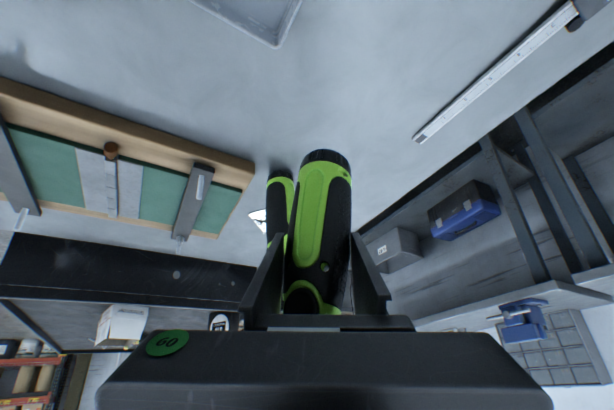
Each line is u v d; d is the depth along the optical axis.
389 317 0.088
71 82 0.239
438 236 1.913
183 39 0.217
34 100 0.236
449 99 0.285
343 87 0.264
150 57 0.227
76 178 0.305
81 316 0.607
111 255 0.535
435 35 0.230
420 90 0.273
